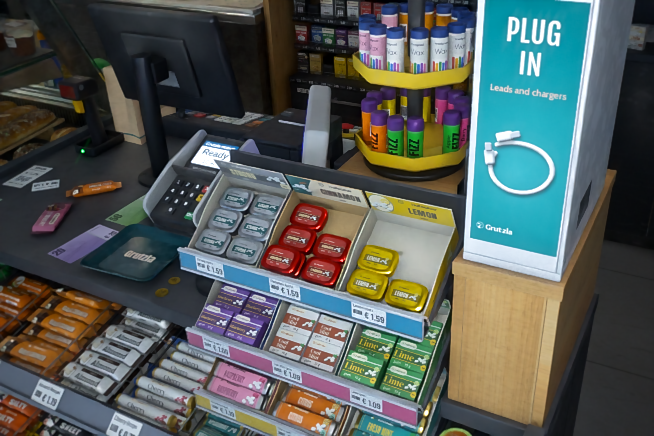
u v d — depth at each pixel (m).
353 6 3.207
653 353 2.486
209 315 1.114
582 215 0.914
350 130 1.773
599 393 2.331
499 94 0.789
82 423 1.205
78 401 1.231
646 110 2.725
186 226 1.128
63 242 1.465
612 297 2.772
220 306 1.135
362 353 1.023
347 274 0.966
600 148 0.935
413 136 1.069
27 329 1.442
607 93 0.882
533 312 0.892
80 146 1.832
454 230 0.939
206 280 1.296
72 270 1.372
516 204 0.842
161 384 1.247
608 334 2.584
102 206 1.594
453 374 1.007
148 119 1.612
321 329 1.062
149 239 1.451
